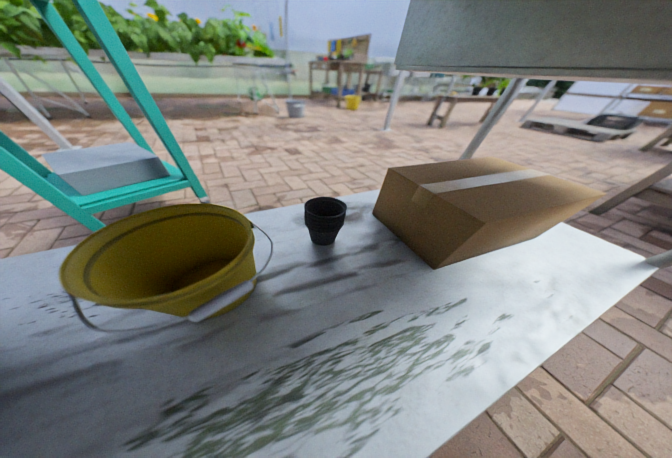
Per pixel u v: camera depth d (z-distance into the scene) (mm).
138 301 207
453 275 463
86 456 229
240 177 1293
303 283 427
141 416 257
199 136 1976
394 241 547
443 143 2174
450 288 434
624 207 1201
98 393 273
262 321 359
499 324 375
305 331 349
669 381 496
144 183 776
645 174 1679
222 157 1556
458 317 382
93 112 2627
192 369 299
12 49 1725
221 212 359
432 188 423
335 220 428
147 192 751
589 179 1534
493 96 2726
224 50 2219
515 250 540
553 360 521
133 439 241
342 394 282
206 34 2080
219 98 4255
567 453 391
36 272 419
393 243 541
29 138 1710
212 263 455
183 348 320
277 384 287
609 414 441
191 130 2142
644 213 1156
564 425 424
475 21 302
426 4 349
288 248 508
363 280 440
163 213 344
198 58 2185
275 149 1767
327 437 249
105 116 2476
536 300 419
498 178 482
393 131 2528
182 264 419
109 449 234
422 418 267
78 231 827
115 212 939
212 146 1759
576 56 236
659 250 897
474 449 390
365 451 242
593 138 2564
